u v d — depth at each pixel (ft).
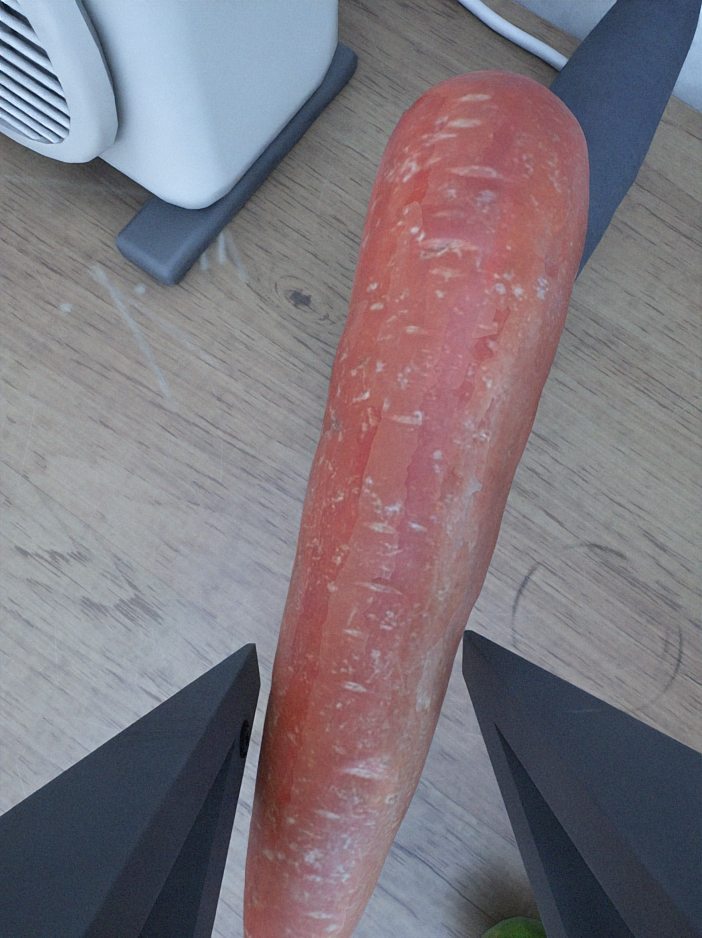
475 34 1.086
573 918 0.281
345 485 0.341
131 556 0.895
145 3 0.603
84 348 0.956
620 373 0.967
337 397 0.365
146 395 0.943
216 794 0.331
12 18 0.632
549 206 0.342
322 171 1.026
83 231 0.995
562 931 0.281
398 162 0.361
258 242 0.998
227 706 0.338
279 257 0.993
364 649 0.327
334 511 0.343
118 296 0.974
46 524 0.901
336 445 0.354
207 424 0.936
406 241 0.343
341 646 0.330
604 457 0.939
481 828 0.834
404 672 0.329
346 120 1.046
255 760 0.844
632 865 0.210
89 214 1.001
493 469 0.342
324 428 0.374
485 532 0.345
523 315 0.335
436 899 0.816
